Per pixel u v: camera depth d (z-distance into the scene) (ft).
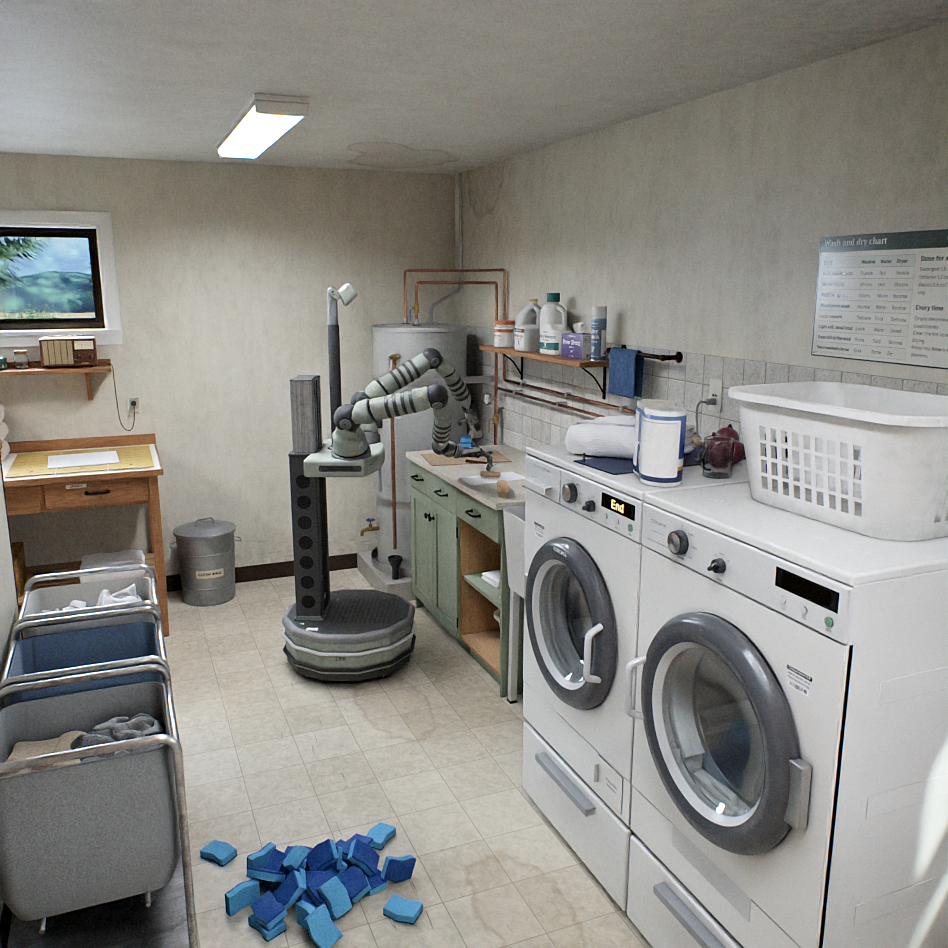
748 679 5.950
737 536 6.156
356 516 18.091
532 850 9.216
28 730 7.738
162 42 7.805
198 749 11.206
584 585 8.012
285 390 16.999
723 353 10.175
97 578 14.594
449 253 17.709
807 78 8.630
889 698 5.548
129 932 7.525
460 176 16.868
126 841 6.946
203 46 7.938
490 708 12.281
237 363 16.547
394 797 10.163
